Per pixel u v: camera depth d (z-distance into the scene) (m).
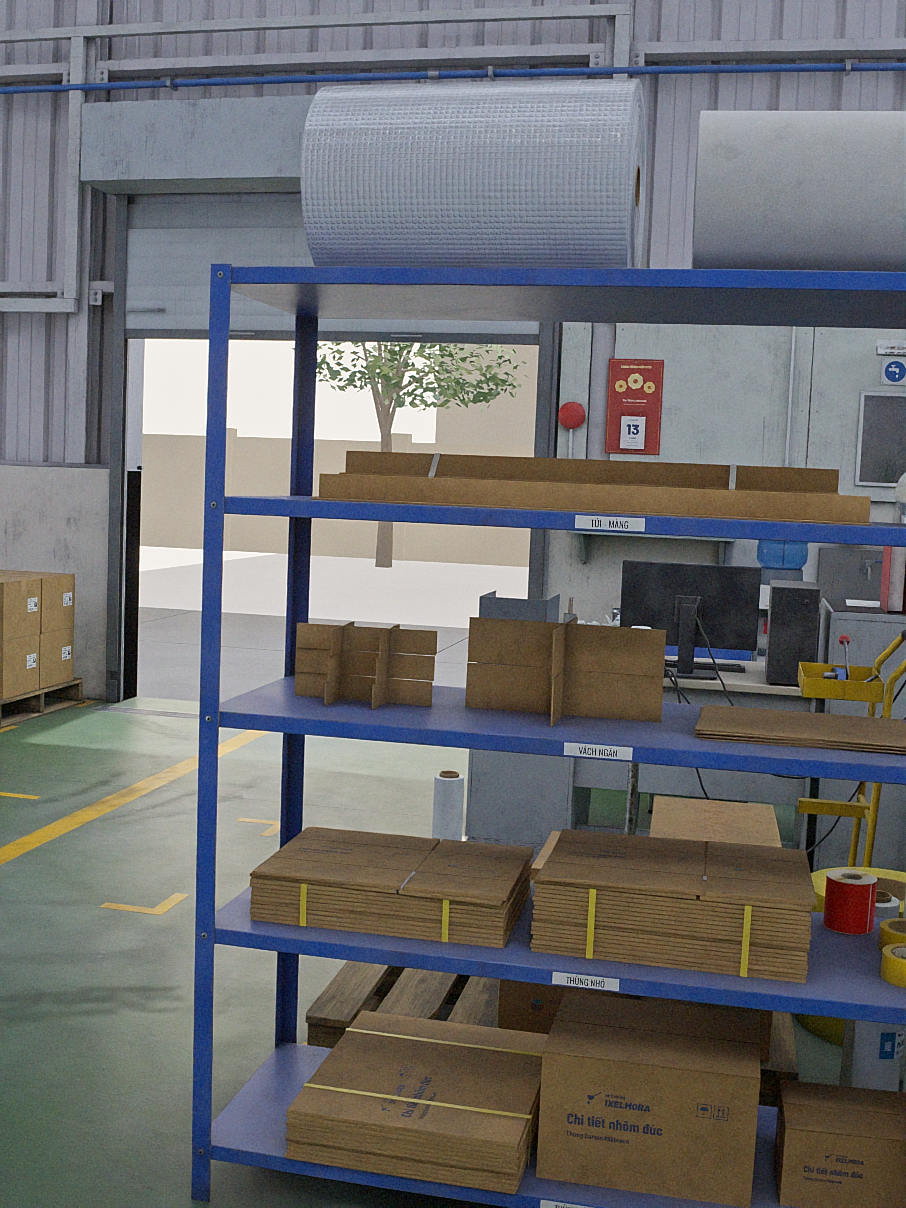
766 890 2.359
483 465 2.668
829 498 2.252
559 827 4.920
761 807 3.232
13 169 8.053
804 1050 3.335
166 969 3.711
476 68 7.422
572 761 4.890
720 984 2.288
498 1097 2.555
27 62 7.984
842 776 2.199
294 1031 2.988
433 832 4.159
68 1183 2.557
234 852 4.901
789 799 4.748
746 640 4.797
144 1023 3.336
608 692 2.521
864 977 2.344
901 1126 2.370
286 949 2.442
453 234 2.345
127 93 7.854
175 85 7.556
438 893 2.446
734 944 2.332
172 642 10.857
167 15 7.762
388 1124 2.427
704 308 2.431
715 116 2.279
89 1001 3.457
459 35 7.400
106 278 7.974
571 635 2.528
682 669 4.821
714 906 2.338
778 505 2.272
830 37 6.970
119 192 7.604
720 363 7.041
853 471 6.936
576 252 2.326
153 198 7.691
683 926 2.348
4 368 8.202
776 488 2.547
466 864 2.618
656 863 2.506
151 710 7.734
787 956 2.311
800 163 2.200
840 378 6.914
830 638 4.693
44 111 7.980
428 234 2.354
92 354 8.022
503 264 2.381
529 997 3.008
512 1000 3.016
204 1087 2.498
